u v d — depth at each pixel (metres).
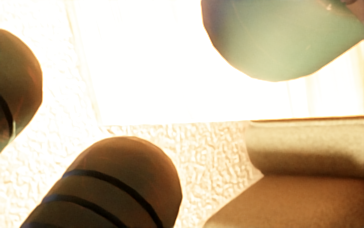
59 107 0.469
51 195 0.103
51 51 0.465
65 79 0.474
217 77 0.391
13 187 0.434
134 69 0.442
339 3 0.083
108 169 0.105
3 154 0.429
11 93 0.104
